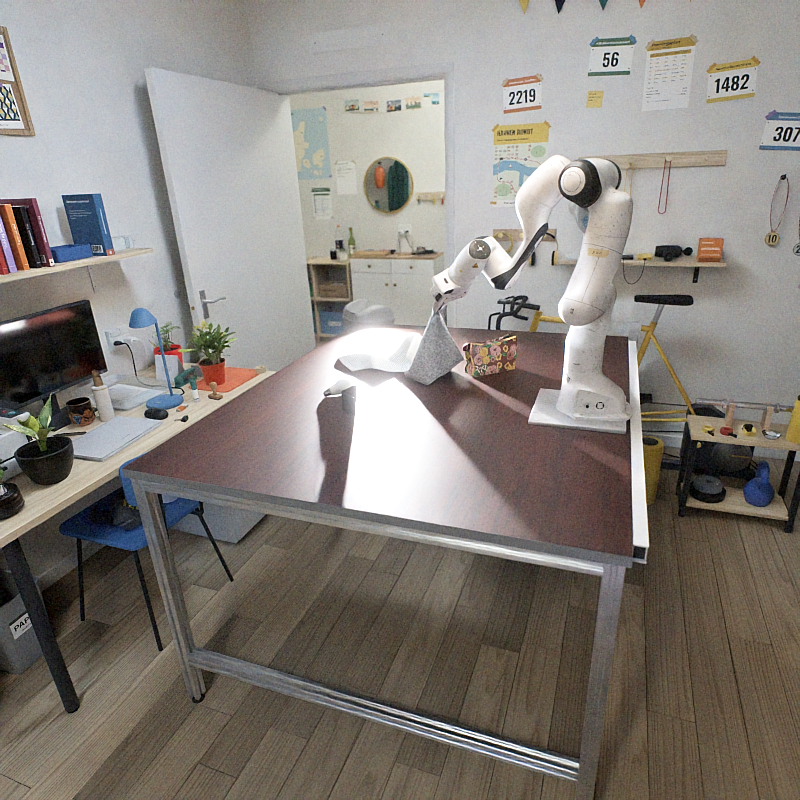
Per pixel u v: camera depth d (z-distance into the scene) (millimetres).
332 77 3263
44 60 2213
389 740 1730
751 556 2441
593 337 1622
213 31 3061
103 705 1889
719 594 2242
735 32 2570
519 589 2315
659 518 2725
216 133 2922
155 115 2555
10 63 2086
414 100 4926
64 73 2295
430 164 5101
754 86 2616
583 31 2770
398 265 5214
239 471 1488
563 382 1708
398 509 1291
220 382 2560
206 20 3005
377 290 5386
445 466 1465
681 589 2275
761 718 1744
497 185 3182
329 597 2320
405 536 1292
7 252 1969
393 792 1585
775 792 1541
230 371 2734
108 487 2712
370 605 2267
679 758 1639
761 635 2042
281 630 2164
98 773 1673
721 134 2732
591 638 2063
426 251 5289
